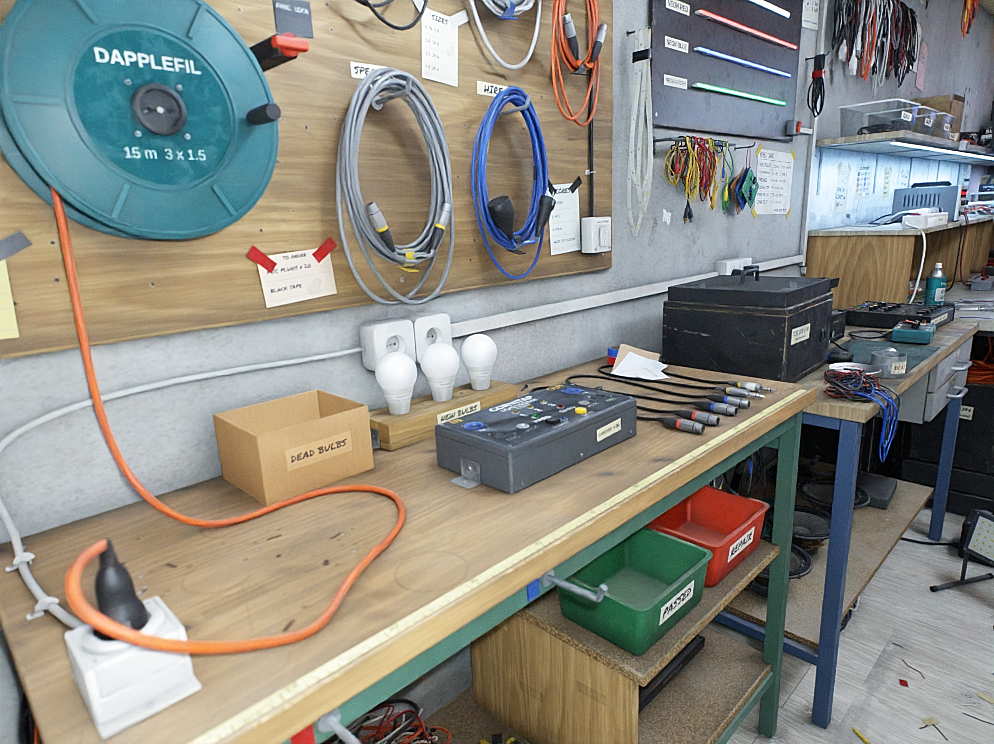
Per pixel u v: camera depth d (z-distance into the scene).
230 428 0.865
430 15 1.064
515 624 1.182
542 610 1.155
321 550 0.714
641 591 1.193
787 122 2.141
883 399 1.345
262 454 0.814
